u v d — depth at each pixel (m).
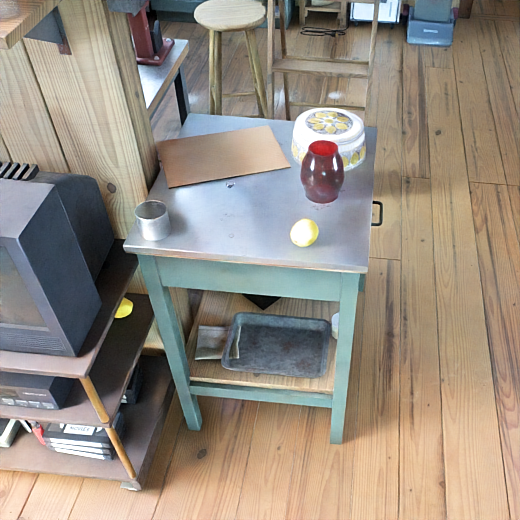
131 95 1.213
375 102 3.217
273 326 1.735
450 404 1.887
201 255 1.191
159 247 1.191
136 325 1.521
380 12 3.777
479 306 2.188
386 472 1.719
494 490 1.691
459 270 2.319
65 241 1.100
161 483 1.673
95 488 1.657
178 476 1.690
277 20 3.794
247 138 1.471
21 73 1.166
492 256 2.382
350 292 1.256
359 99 3.234
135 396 1.695
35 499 1.630
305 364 1.644
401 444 1.783
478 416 1.860
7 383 1.278
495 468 1.738
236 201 1.303
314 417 1.838
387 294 2.216
